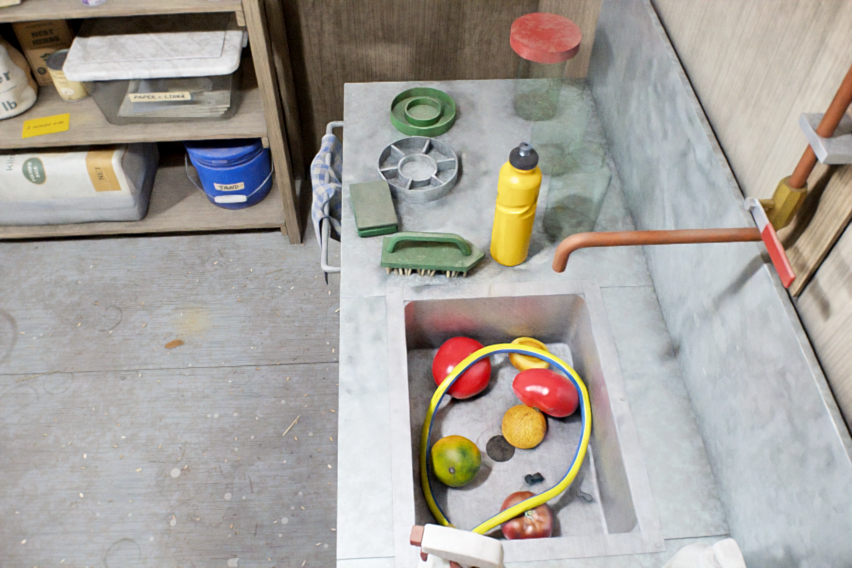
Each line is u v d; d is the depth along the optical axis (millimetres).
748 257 857
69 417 1902
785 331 780
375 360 1087
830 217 709
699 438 1012
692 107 997
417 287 1171
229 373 1994
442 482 1122
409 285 1176
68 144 1908
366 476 973
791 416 772
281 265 2234
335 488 1793
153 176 2295
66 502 1757
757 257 835
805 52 754
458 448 1073
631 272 1198
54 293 2157
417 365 1253
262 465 1828
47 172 2006
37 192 2059
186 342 2055
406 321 1187
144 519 1735
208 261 2241
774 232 691
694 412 1033
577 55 1670
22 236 2180
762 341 831
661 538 922
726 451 933
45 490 1775
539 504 1038
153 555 1682
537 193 1079
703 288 988
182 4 1620
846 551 676
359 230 1223
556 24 1338
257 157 2123
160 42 1821
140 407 1924
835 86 705
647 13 1149
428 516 1088
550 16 1354
